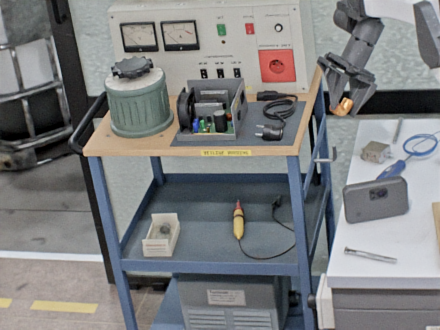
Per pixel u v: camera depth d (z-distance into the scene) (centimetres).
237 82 241.3
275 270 241.7
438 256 193.6
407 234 201.9
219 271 245.9
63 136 401.9
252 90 251.3
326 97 274.1
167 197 281.0
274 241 254.4
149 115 238.6
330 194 274.8
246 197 275.0
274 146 226.7
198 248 256.6
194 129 234.8
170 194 282.2
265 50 245.1
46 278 333.1
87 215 365.3
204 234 261.9
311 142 268.9
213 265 245.5
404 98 268.5
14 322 313.6
